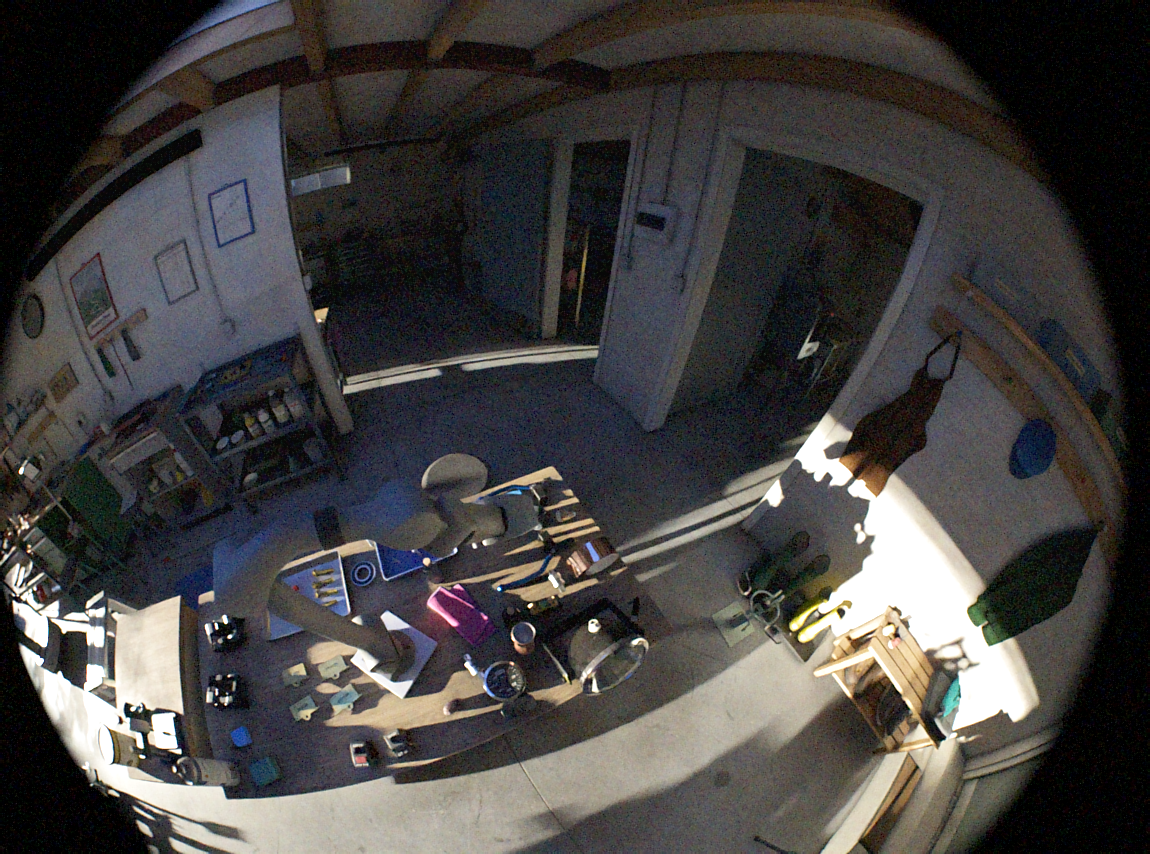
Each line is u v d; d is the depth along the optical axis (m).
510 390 2.654
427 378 2.707
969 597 0.596
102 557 0.769
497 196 2.600
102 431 0.680
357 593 0.666
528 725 1.069
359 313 3.823
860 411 1.038
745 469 2.241
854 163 0.583
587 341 3.437
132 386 0.820
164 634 0.366
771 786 0.804
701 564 1.673
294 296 1.348
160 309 0.788
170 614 0.411
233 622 0.487
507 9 0.469
